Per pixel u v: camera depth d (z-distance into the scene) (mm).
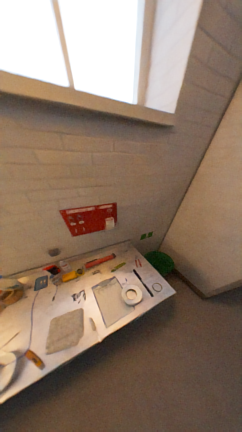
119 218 1010
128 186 815
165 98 625
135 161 708
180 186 1074
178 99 579
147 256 1634
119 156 645
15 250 773
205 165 937
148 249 1834
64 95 395
